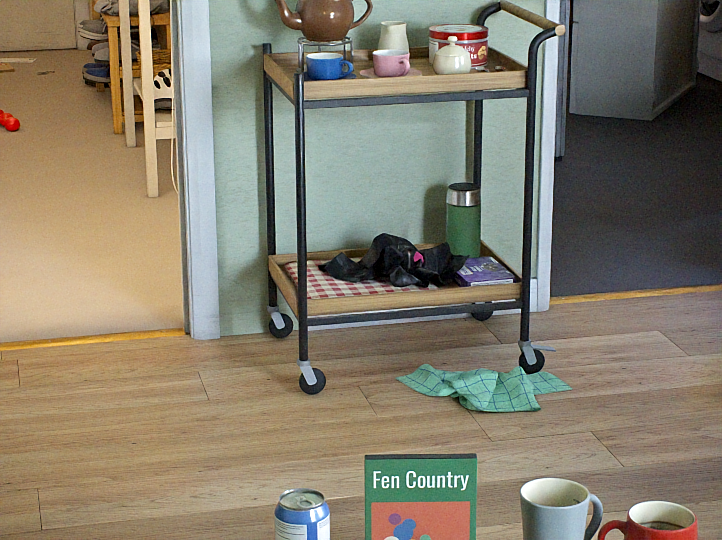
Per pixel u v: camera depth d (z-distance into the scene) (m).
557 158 5.876
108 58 6.324
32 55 8.039
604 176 5.670
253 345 4.051
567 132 6.340
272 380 3.822
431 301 3.753
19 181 5.639
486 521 3.111
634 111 6.557
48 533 3.073
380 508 1.924
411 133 4.073
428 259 3.877
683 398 3.705
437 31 3.808
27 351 4.018
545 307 4.292
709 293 4.429
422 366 3.850
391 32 3.817
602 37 6.526
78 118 6.626
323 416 3.611
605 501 3.193
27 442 3.483
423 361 3.938
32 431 3.539
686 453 3.412
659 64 6.618
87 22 6.964
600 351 3.999
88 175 5.717
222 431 3.533
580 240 4.920
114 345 4.056
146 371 3.882
